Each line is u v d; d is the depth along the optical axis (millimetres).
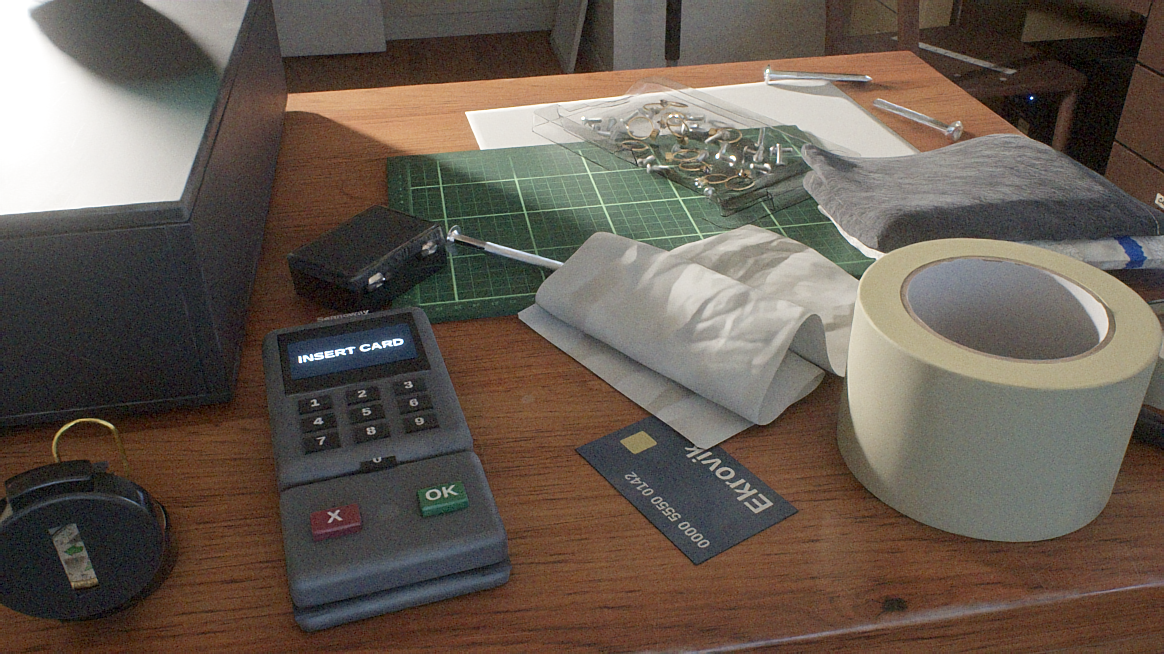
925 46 2371
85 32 636
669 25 2846
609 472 454
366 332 491
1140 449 463
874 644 388
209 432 482
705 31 3275
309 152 754
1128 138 2053
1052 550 412
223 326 487
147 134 498
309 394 452
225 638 381
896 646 391
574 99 837
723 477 450
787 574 403
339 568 372
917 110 807
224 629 384
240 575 407
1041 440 388
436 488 400
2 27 647
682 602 392
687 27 3259
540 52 3813
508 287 583
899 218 555
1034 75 2204
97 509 343
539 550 416
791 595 394
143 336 465
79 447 474
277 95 766
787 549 415
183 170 462
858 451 442
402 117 809
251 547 420
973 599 392
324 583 370
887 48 2368
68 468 339
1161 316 469
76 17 663
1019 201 573
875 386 420
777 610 388
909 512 427
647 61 3295
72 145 488
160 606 394
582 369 521
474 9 3962
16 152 482
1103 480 412
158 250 445
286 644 378
